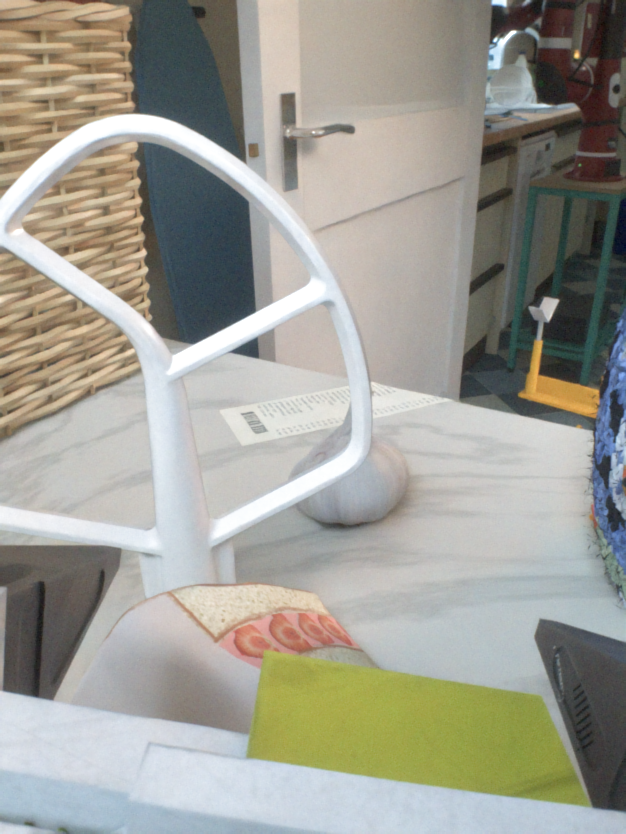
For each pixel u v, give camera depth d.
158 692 0.185
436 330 1.907
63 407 0.487
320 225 1.270
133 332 0.200
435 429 0.443
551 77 2.242
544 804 0.054
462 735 0.061
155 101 1.634
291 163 1.143
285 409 0.473
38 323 0.439
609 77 2.279
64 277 0.189
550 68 2.230
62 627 0.119
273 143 1.100
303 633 0.224
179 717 0.185
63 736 0.066
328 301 0.210
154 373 0.207
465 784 0.055
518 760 0.059
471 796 0.054
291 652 0.206
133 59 1.681
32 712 0.068
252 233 1.168
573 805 0.055
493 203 2.334
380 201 1.436
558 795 0.055
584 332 2.570
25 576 0.111
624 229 4.210
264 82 1.046
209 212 1.831
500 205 2.490
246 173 0.188
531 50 4.248
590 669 0.129
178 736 0.069
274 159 1.112
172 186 1.709
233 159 0.188
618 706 0.117
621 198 2.291
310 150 1.188
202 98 1.764
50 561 0.123
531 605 0.299
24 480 0.402
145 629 0.186
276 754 0.055
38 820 0.062
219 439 0.439
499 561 0.325
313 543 0.341
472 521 0.354
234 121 2.053
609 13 2.203
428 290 1.792
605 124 2.336
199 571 0.240
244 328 0.209
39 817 0.062
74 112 0.419
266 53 1.034
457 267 1.885
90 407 0.486
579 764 0.126
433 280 1.803
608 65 2.265
